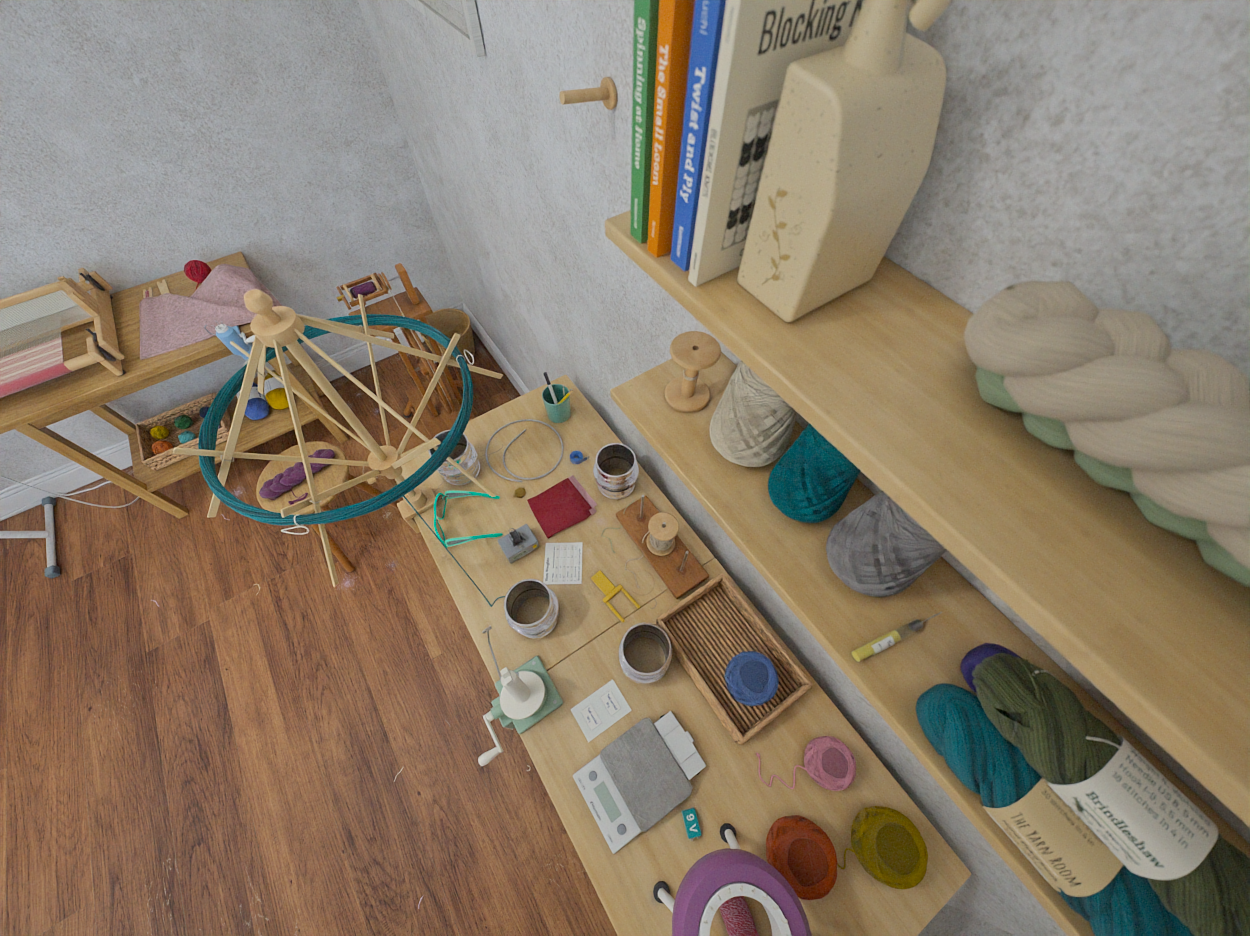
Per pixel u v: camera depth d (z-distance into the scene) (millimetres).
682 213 434
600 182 870
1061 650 302
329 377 2487
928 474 352
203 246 1818
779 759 980
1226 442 241
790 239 384
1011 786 439
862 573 541
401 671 1768
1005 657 457
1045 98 334
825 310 443
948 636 562
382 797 1570
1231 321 312
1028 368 290
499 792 1573
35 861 1493
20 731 1679
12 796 1581
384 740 1654
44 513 2121
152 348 1593
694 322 833
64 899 1445
